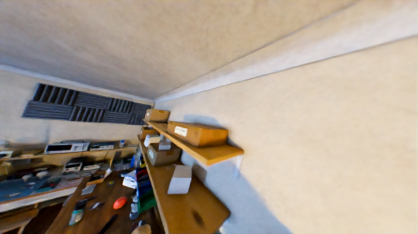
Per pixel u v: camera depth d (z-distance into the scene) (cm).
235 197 33.9
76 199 74.8
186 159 62.4
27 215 95.9
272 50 31.4
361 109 19.8
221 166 41.4
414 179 14.9
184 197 36.9
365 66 20.8
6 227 85.2
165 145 62.5
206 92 64.9
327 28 22.8
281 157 27.3
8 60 80.8
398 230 14.8
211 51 36.6
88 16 29.5
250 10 22.0
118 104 154.3
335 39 23.7
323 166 21.6
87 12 28.3
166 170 53.4
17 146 104.3
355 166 18.7
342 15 20.2
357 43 21.9
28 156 97.4
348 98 21.4
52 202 123.4
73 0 25.5
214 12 23.5
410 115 16.2
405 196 15.0
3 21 36.8
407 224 14.5
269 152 29.8
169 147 63.6
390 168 16.4
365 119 19.2
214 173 43.2
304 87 27.5
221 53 36.9
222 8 22.4
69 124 126.2
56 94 116.0
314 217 20.7
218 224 28.9
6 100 97.7
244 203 31.3
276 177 27.1
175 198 35.9
